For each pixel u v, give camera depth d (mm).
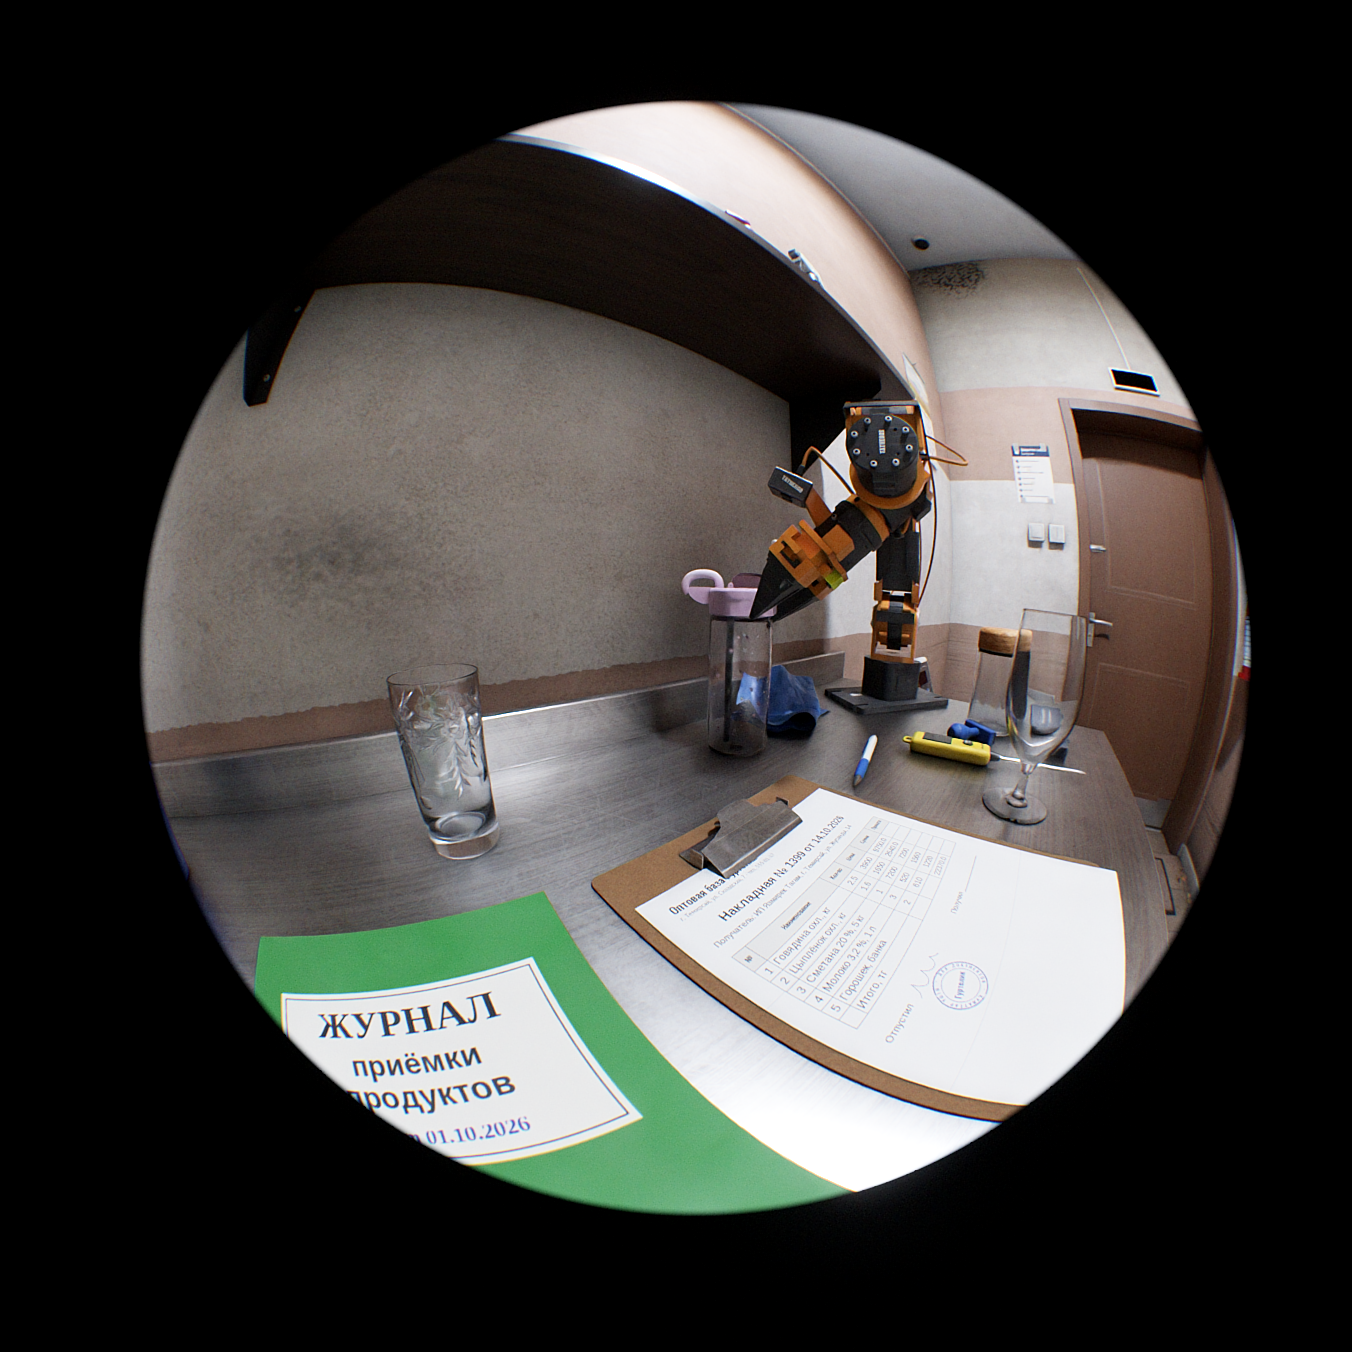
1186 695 685
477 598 333
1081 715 1261
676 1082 78
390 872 175
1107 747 321
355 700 259
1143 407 504
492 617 347
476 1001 101
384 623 273
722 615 386
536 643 383
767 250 222
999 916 141
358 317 157
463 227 130
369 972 89
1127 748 1012
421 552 287
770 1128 57
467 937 138
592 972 134
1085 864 148
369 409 212
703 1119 61
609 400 383
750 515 569
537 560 369
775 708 543
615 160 99
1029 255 539
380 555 260
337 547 228
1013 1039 58
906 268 1198
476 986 109
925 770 356
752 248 220
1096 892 116
